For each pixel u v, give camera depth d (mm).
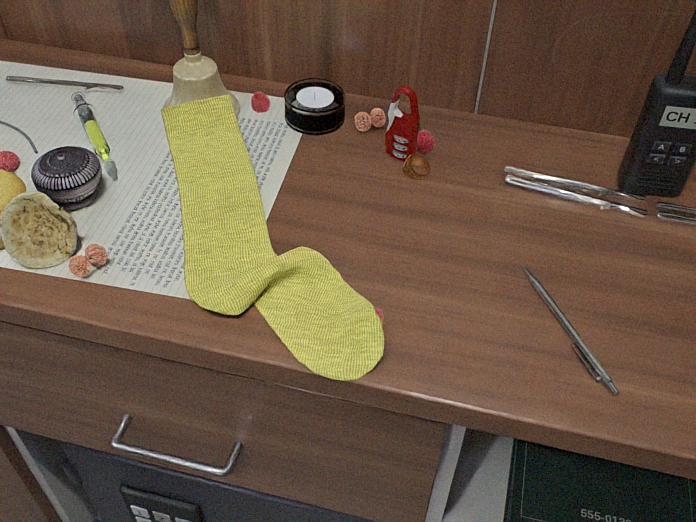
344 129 744
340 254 617
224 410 613
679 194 671
